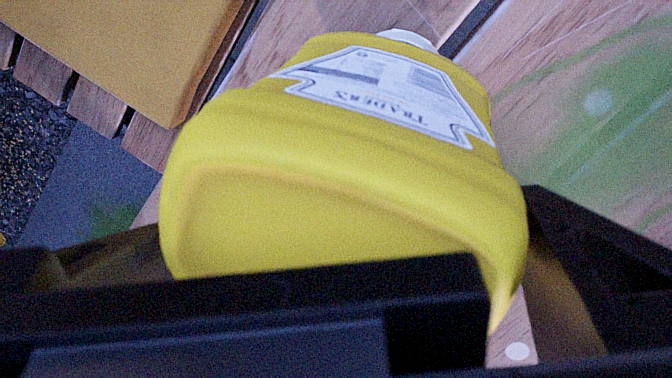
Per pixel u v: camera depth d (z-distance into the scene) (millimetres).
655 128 214
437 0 208
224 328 58
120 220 1183
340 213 91
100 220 1194
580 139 220
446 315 58
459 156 99
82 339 59
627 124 214
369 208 89
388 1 211
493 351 277
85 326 59
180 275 101
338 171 87
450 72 170
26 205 1230
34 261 69
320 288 60
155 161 600
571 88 213
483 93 170
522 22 206
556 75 212
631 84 208
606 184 227
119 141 1096
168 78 511
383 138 95
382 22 215
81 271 80
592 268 91
